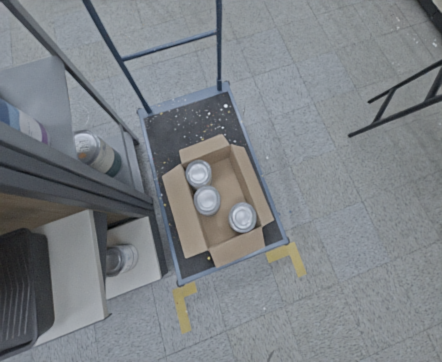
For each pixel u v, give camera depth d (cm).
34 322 41.0
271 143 111.7
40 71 57.0
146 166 108.8
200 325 90.0
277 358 86.7
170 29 132.3
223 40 129.8
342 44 128.5
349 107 117.1
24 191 34.0
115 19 134.7
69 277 49.1
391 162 108.6
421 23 132.4
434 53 126.3
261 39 129.8
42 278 46.2
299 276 94.7
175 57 126.7
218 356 87.0
